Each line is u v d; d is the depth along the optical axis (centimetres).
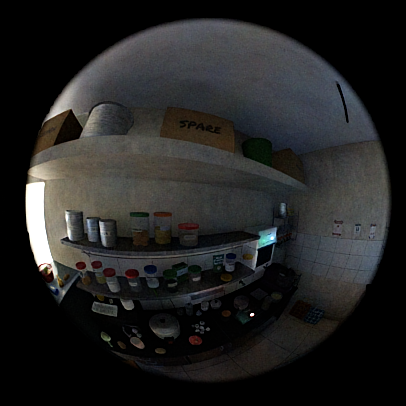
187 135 47.6
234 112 85.0
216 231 100.2
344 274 45.4
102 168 40.9
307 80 21.9
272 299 71.5
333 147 80.4
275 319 86.5
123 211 66.9
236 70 37.7
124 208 67.4
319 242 105.0
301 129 82.5
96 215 55.9
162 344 28.0
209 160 45.6
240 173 59.1
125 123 41.8
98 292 30.5
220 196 102.5
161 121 78.2
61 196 35.4
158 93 57.1
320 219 110.1
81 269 30.0
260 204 127.5
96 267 41.0
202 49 21.1
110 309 32.0
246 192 117.1
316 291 79.2
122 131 41.8
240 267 97.0
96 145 24.6
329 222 95.2
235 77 44.4
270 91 49.9
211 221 98.2
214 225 99.4
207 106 79.2
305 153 130.3
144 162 42.1
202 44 16.8
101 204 58.4
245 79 44.6
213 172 59.9
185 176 70.1
